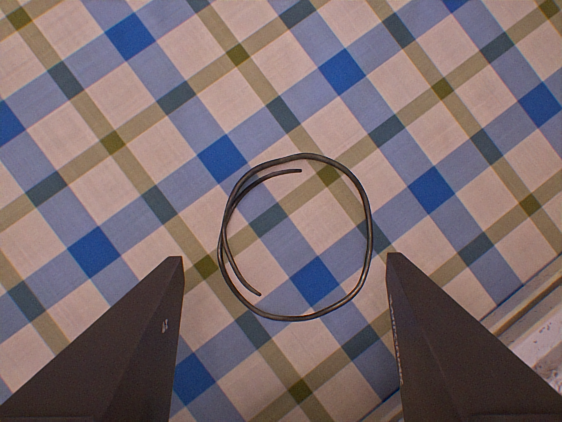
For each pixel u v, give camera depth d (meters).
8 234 0.176
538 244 0.193
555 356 0.164
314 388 0.181
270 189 0.185
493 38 0.197
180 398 0.177
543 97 0.197
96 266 0.177
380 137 0.190
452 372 0.100
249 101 0.187
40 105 0.180
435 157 0.191
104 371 0.103
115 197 0.180
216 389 0.178
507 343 0.161
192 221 0.182
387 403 0.179
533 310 0.168
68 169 0.179
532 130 0.196
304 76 0.189
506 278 0.191
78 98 0.181
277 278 0.183
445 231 0.190
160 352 0.130
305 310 0.183
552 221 0.194
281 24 0.190
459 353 0.105
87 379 0.101
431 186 0.191
